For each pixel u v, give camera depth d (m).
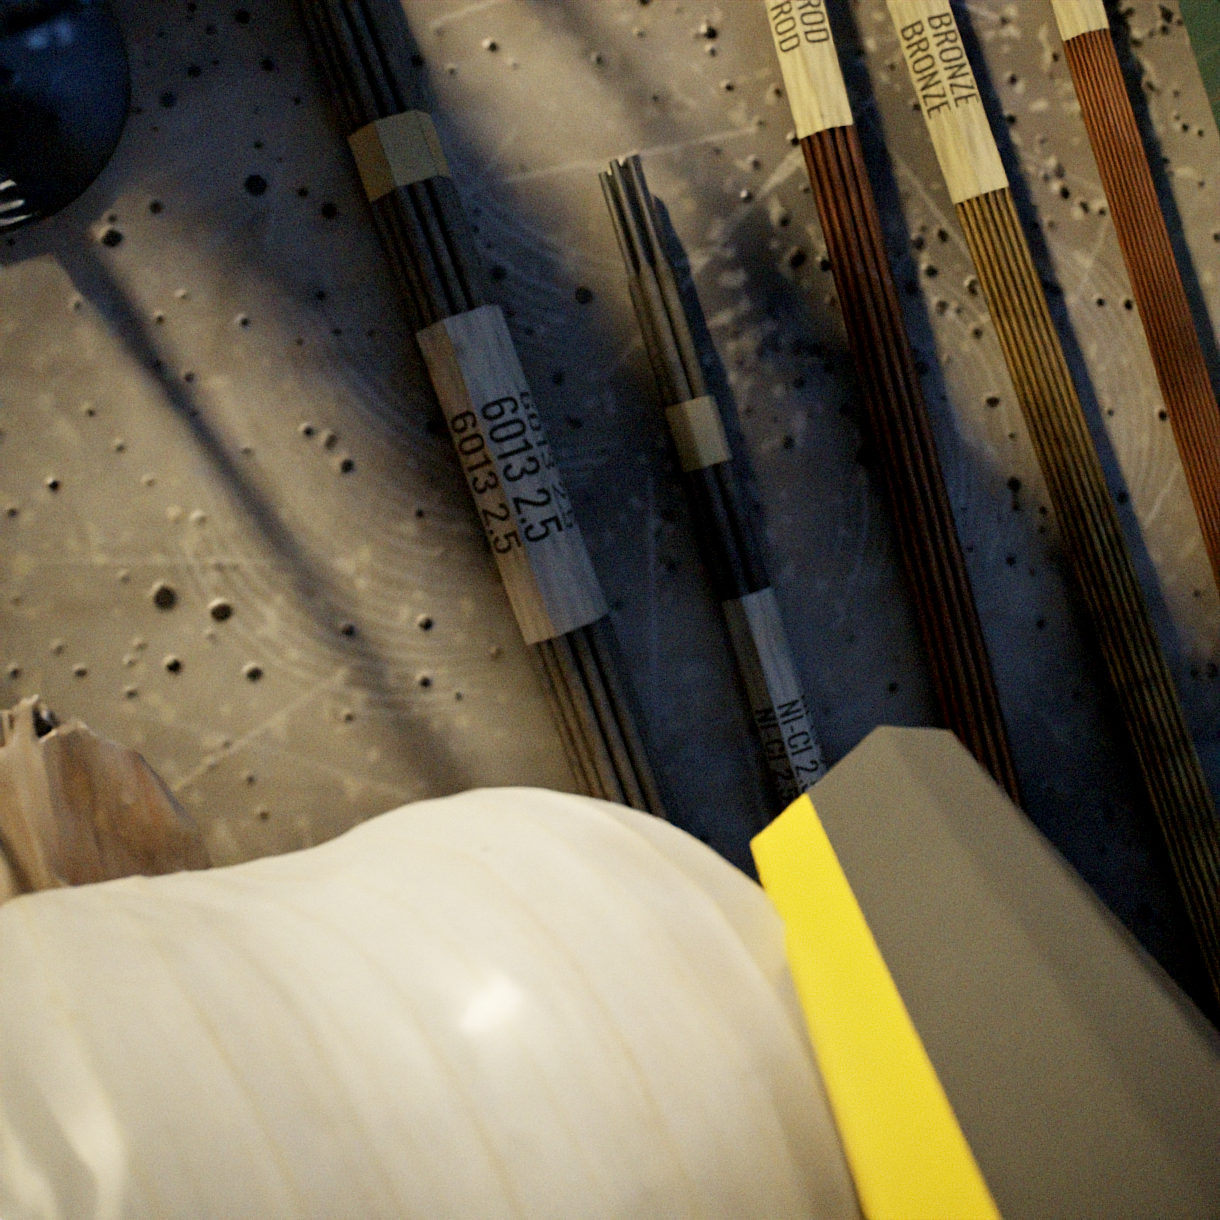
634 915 0.057
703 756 0.415
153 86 0.400
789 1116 0.054
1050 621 0.448
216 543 0.388
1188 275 0.477
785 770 0.410
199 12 0.406
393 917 0.059
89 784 0.077
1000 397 0.454
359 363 0.404
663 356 0.417
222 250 0.399
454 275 0.396
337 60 0.400
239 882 0.066
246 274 0.400
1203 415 0.457
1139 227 0.460
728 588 0.415
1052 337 0.445
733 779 0.416
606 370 0.422
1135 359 0.468
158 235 0.395
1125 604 0.439
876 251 0.434
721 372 0.431
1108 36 0.466
